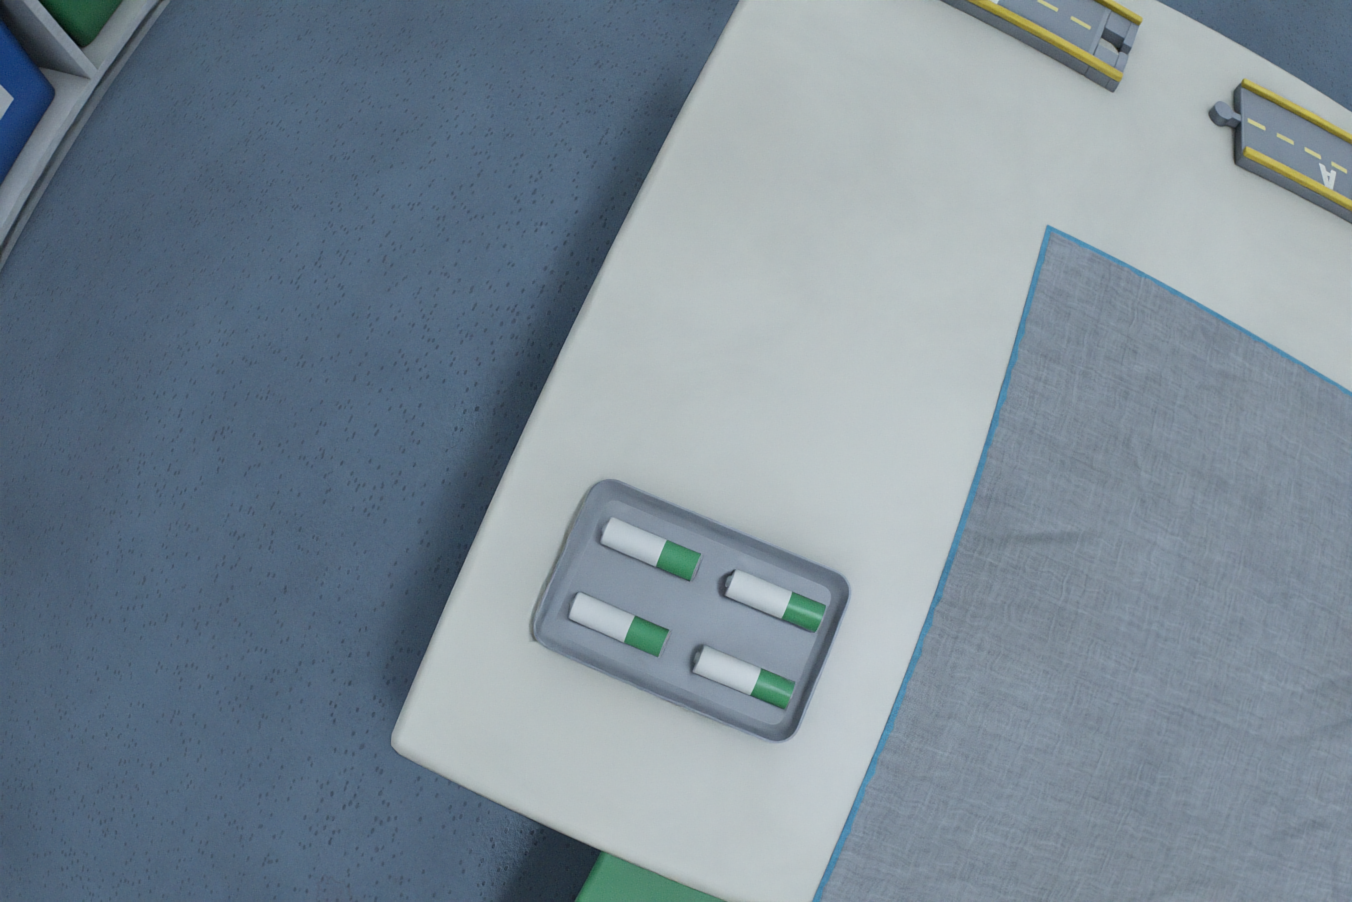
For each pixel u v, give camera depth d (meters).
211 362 1.053
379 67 1.147
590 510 0.464
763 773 0.439
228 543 1.001
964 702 0.443
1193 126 0.521
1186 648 0.445
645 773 0.441
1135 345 0.484
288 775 0.939
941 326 0.490
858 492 0.470
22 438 1.039
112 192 1.122
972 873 0.423
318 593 0.986
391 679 0.963
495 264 1.070
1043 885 0.419
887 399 0.481
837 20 0.539
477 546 0.469
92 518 1.011
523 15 1.159
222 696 0.960
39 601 0.988
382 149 1.114
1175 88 0.528
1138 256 0.498
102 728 0.950
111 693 0.960
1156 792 0.428
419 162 1.107
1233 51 0.537
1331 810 0.418
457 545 0.995
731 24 0.541
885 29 0.537
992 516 0.464
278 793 0.934
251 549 0.998
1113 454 0.470
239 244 1.090
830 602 0.455
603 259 1.067
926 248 0.500
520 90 1.128
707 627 0.453
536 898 0.906
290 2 1.187
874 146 0.516
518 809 0.439
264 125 1.133
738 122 0.521
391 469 1.016
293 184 1.107
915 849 0.427
